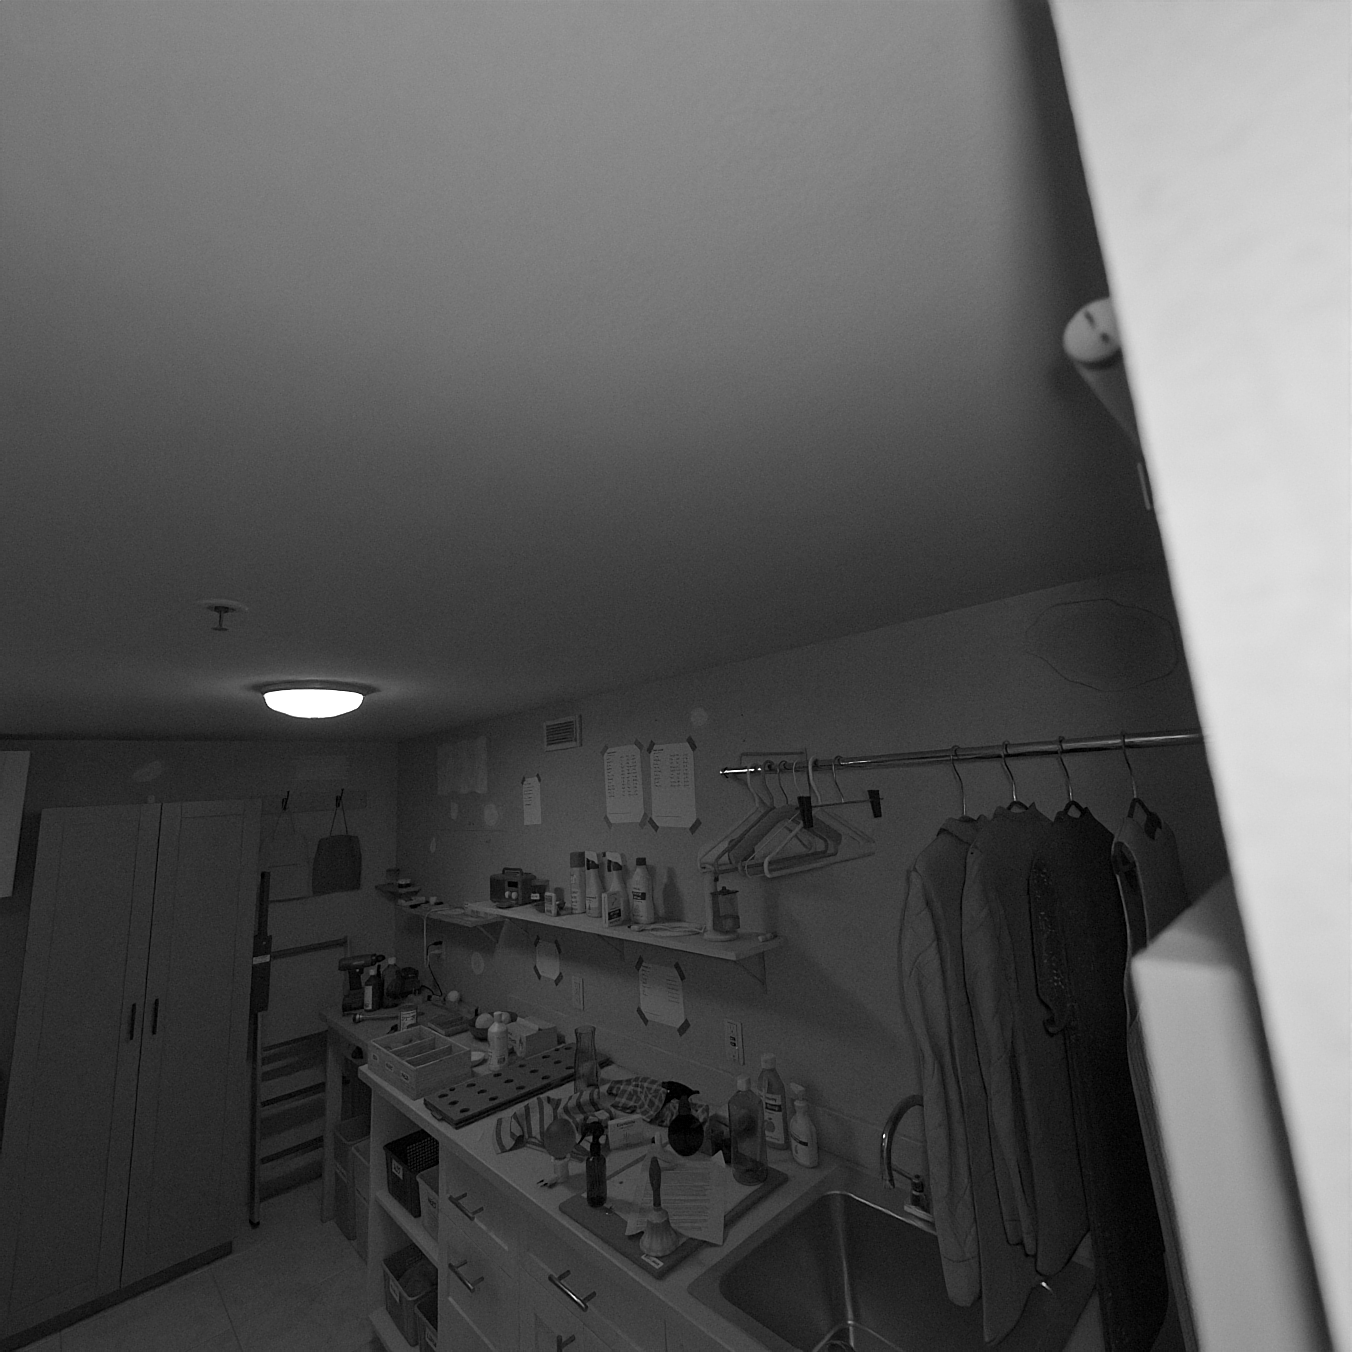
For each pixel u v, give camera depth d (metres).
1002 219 0.461
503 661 1.850
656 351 0.578
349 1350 2.265
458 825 3.351
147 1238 2.597
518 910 2.523
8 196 0.400
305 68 0.341
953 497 0.924
